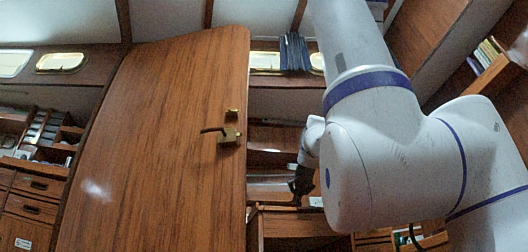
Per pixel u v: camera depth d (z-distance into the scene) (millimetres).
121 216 786
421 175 265
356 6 435
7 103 1319
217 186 811
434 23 1135
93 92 1333
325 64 433
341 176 275
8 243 689
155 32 1487
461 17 973
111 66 1368
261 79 1393
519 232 200
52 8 1208
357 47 382
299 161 961
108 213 798
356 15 420
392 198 266
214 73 1140
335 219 299
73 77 1269
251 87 1373
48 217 833
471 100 322
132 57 1369
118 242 728
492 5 898
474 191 266
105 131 1044
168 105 1068
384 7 637
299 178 975
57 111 1453
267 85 1369
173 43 1365
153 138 972
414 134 288
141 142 970
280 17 1490
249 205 1505
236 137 883
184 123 992
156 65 1266
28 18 1206
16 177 864
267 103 1510
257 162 1618
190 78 1149
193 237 718
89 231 761
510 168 248
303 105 1537
